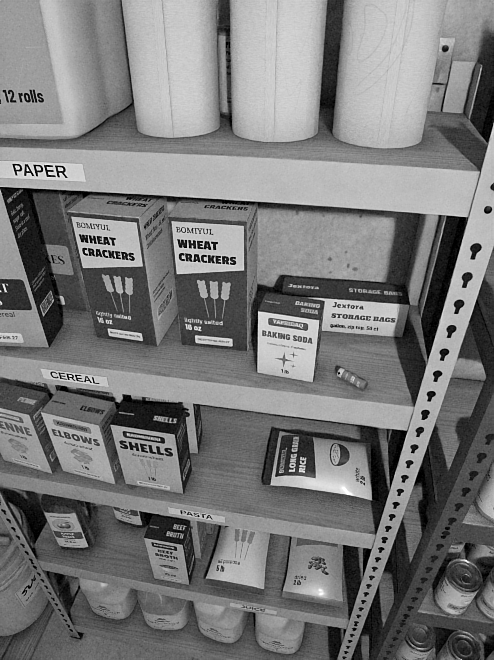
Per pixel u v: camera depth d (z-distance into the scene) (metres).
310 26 0.518
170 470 0.959
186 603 1.480
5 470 1.045
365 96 0.538
